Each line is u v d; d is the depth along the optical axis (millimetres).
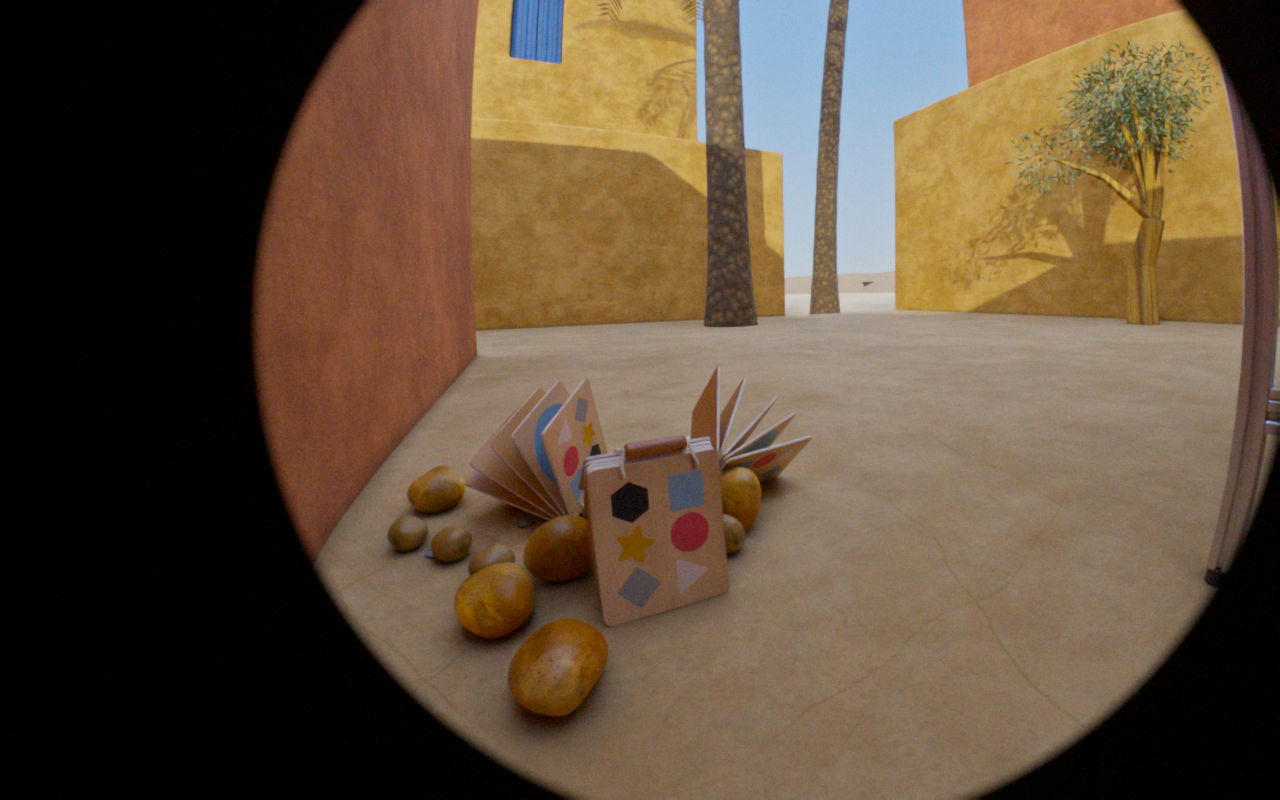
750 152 5719
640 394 1456
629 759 271
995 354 2177
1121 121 3345
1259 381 364
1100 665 327
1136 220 4174
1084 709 283
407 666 323
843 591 472
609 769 260
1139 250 3634
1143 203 3554
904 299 7147
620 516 430
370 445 753
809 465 836
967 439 955
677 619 430
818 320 4986
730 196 4250
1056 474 745
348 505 613
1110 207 4394
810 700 330
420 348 1198
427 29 1180
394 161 968
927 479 759
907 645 386
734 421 1132
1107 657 335
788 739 293
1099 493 659
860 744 286
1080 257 4723
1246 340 377
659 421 1143
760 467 699
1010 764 248
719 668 366
